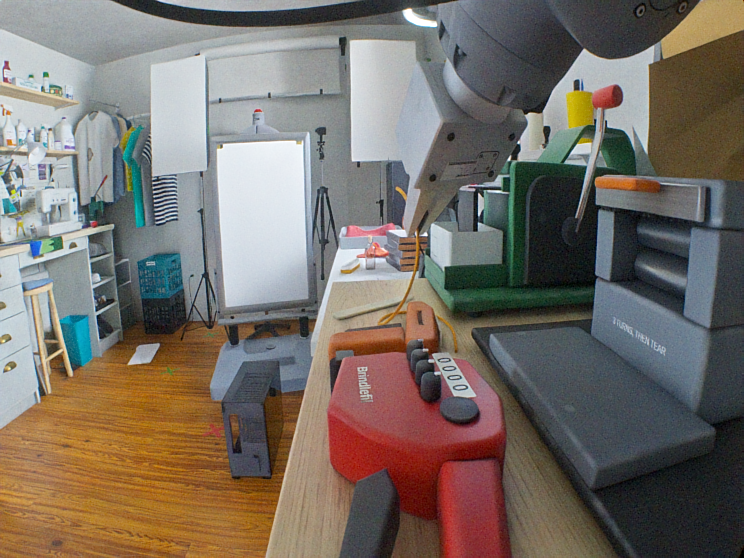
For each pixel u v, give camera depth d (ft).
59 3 6.154
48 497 4.086
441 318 1.539
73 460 4.884
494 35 0.618
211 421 6.416
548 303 1.544
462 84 0.796
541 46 0.595
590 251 1.591
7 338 5.431
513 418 0.874
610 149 1.802
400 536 0.579
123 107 10.389
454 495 0.504
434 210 1.192
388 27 10.439
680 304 0.725
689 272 0.628
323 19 0.566
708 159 0.820
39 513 3.810
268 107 10.663
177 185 10.877
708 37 0.880
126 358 8.689
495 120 0.831
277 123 10.747
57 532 3.610
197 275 11.330
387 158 8.620
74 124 9.349
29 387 5.971
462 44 0.681
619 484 0.539
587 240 1.582
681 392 0.643
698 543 0.395
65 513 3.903
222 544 3.966
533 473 0.686
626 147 1.655
